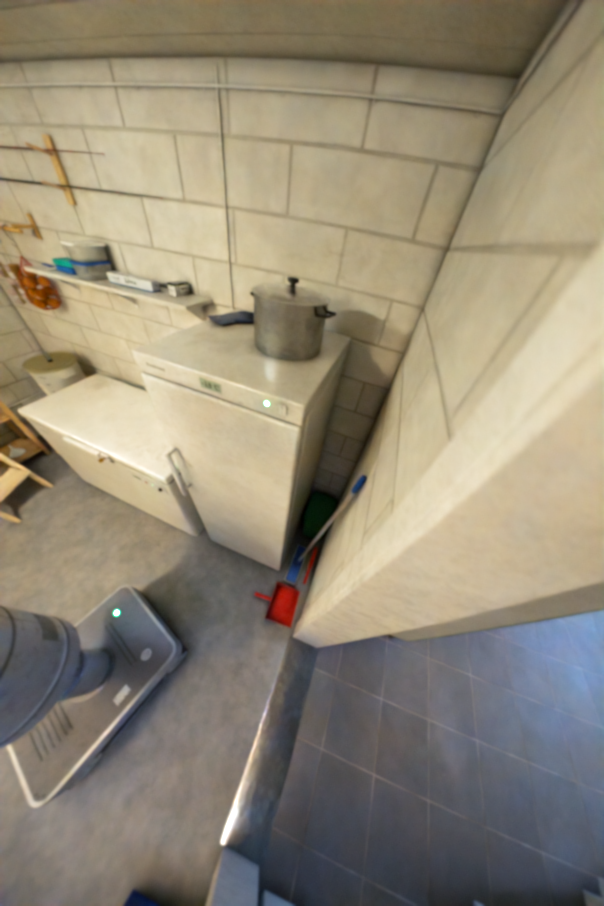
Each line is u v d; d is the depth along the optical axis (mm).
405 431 536
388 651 1452
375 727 1192
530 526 189
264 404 636
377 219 773
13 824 821
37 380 1617
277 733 1129
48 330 1842
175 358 678
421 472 348
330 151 701
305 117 669
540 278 202
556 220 202
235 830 900
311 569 1768
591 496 152
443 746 1164
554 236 198
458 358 350
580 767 1145
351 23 462
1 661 523
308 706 1222
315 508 1791
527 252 244
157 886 782
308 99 643
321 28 489
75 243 1035
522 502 176
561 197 204
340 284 944
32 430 2182
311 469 1324
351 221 800
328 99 630
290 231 880
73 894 742
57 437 1448
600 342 114
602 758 1176
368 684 1322
